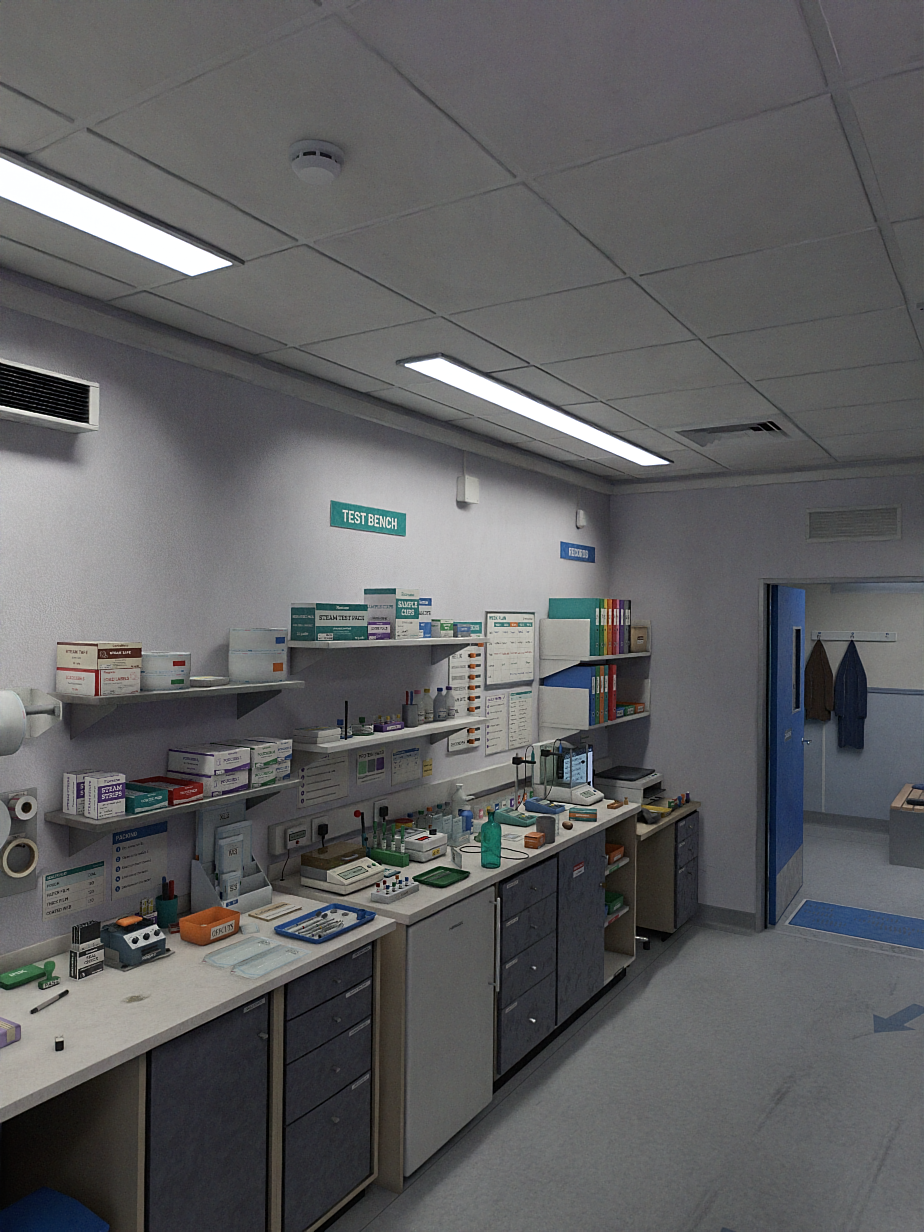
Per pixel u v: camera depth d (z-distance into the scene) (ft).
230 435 9.860
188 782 8.733
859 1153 10.111
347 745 10.275
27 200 6.273
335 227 6.753
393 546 12.434
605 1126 10.594
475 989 10.508
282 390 10.417
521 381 11.089
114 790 7.878
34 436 7.902
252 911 9.315
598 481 18.167
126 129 5.413
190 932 8.381
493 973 10.871
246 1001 7.345
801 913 18.341
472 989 10.450
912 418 12.870
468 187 6.099
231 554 9.882
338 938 8.562
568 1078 11.690
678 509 18.172
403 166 5.825
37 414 7.541
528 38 4.525
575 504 17.505
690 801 17.760
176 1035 6.736
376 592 11.471
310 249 7.164
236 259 7.309
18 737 7.099
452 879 10.497
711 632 17.780
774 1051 12.484
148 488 8.938
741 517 17.490
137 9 4.338
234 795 8.909
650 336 9.269
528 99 5.058
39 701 7.770
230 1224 7.469
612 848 15.095
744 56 4.651
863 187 6.053
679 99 5.042
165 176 5.988
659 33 4.476
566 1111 10.907
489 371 10.729
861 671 25.702
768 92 4.966
